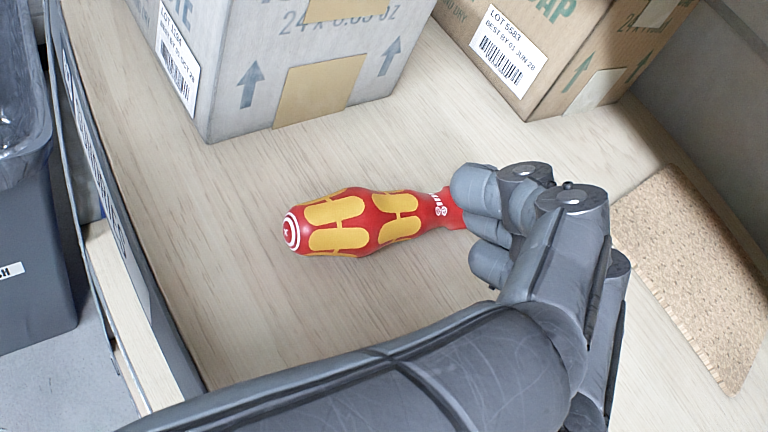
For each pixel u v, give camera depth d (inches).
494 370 2.50
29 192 22.57
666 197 14.61
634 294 11.83
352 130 11.58
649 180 14.76
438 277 10.05
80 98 9.78
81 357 36.67
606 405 3.72
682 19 14.02
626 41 13.16
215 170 9.64
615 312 4.59
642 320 11.41
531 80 13.49
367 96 12.03
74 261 40.92
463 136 12.86
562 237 3.79
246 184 9.71
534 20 12.89
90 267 22.88
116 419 35.10
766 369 12.21
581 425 3.21
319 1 8.46
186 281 8.16
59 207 43.09
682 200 14.92
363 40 10.17
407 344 2.69
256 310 8.33
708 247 14.03
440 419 2.32
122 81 10.05
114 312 21.44
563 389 2.59
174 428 2.16
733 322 12.47
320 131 11.21
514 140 13.56
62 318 34.83
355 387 2.40
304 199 10.00
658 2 12.05
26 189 22.26
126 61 10.41
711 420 10.36
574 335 2.86
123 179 8.78
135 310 21.90
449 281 10.09
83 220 23.06
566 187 4.45
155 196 8.84
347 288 9.19
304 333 8.40
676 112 18.00
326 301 8.89
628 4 11.36
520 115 14.19
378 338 8.83
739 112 15.94
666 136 17.45
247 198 9.54
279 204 9.72
